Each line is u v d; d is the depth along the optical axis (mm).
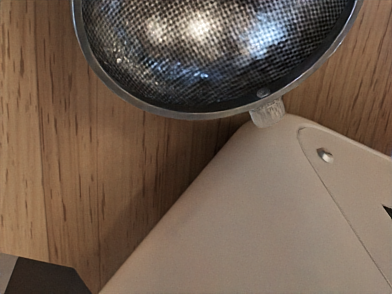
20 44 241
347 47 306
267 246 237
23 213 281
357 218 248
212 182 261
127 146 285
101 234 305
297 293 225
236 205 250
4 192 271
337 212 241
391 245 250
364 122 336
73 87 260
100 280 320
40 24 240
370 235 244
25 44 242
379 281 224
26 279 55
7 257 57
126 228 310
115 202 299
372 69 319
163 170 301
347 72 314
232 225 248
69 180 282
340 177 266
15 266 56
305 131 277
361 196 265
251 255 239
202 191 263
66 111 264
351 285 220
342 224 237
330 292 220
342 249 229
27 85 251
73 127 269
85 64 257
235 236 246
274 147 256
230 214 250
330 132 295
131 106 276
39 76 251
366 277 223
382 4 301
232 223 248
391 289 224
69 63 254
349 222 242
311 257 227
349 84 319
